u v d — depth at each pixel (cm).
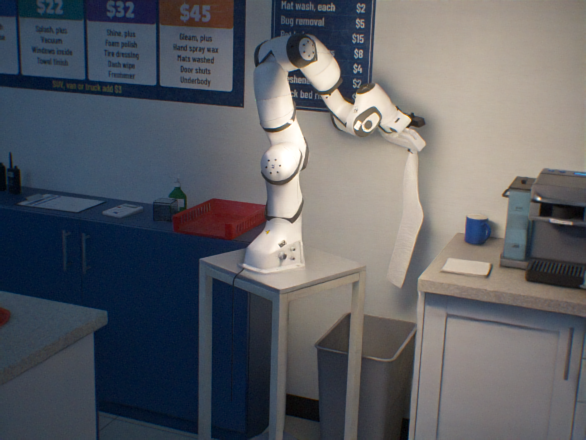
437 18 309.9
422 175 325.0
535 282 269.3
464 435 280.0
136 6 353.1
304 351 360.8
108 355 353.4
